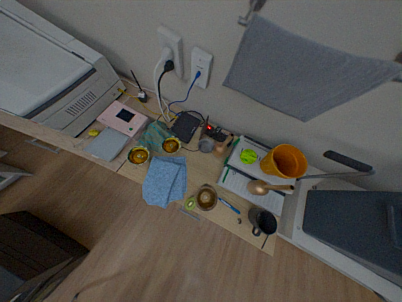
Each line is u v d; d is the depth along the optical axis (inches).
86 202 45.54
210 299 42.48
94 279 40.72
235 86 14.08
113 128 23.37
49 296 39.41
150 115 27.36
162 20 16.24
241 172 24.33
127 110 24.25
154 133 22.58
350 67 9.98
